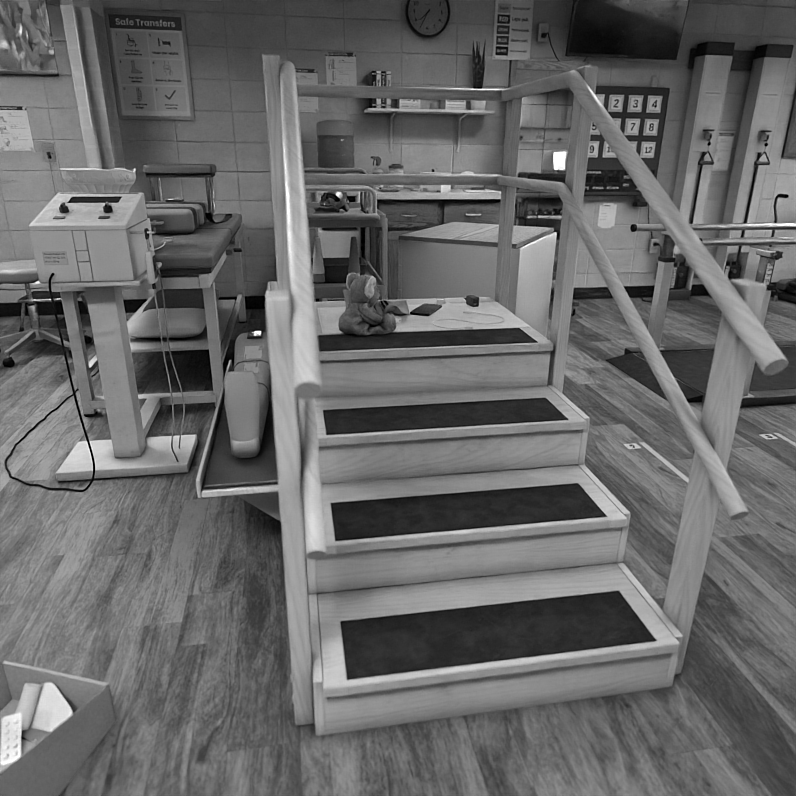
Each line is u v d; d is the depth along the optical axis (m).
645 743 1.342
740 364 1.227
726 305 1.174
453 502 1.671
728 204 5.281
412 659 1.354
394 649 1.381
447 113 4.620
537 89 1.999
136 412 2.450
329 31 4.382
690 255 1.271
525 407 1.899
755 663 1.556
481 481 1.783
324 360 1.905
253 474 1.710
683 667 1.542
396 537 1.521
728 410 1.262
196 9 4.204
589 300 5.386
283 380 1.081
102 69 3.911
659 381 1.410
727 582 1.850
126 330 2.370
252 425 1.765
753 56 4.914
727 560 1.950
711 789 1.246
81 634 1.627
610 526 1.611
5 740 1.302
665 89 4.839
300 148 1.387
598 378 3.518
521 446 1.829
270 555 1.952
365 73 4.515
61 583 1.817
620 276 5.419
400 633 1.427
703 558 1.395
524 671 1.358
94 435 2.758
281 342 1.057
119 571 1.872
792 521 2.162
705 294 5.616
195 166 3.952
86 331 4.326
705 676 1.516
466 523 1.577
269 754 1.309
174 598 1.761
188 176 3.975
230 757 1.302
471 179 2.420
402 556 1.559
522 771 1.278
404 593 1.559
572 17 4.460
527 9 4.538
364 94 2.251
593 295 5.436
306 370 0.957
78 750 1.264
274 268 4.902
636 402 3.184
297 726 1.373
